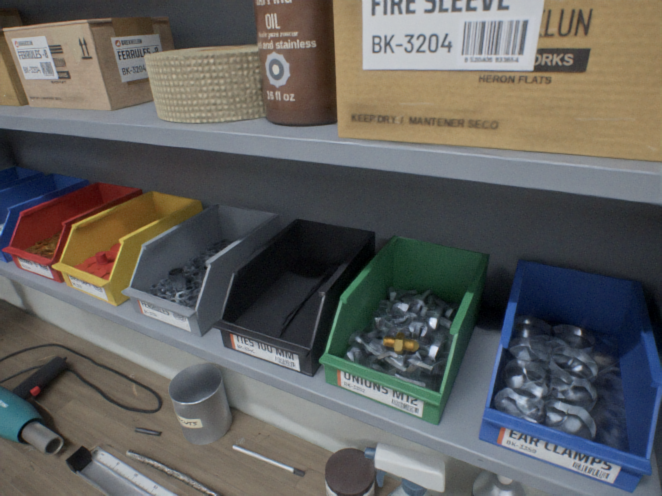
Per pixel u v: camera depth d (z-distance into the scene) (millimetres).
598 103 198
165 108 331
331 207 503
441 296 467
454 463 640
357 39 231
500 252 429
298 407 770
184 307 428
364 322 430
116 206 578
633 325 349
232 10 444
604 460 263
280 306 448
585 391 339
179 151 580
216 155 551
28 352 1043
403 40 220
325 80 280
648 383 285
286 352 381
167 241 503
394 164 246
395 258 474
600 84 194
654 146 196
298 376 386
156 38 427
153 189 646
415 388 321
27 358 1024
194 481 714
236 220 565
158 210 637
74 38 376
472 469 628
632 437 292
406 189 446
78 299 513
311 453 767
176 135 318
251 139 287
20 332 1116
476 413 340
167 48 443
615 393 335
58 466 761
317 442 796
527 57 201
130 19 397
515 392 329
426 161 236
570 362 363
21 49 416
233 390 853
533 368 354
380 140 254
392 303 440
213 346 427
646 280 375
